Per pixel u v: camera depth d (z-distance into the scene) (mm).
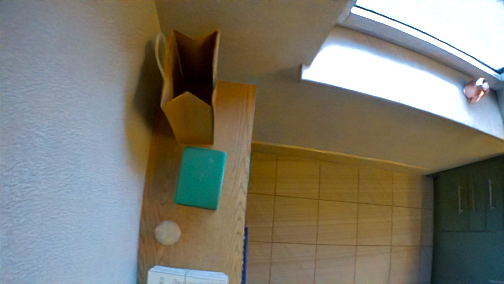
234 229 744
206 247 720
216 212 738
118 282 524
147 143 689
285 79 865
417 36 779
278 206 1725
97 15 286
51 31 197
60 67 240
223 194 748
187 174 654
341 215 1819
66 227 310
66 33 228
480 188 1491
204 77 715
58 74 240
